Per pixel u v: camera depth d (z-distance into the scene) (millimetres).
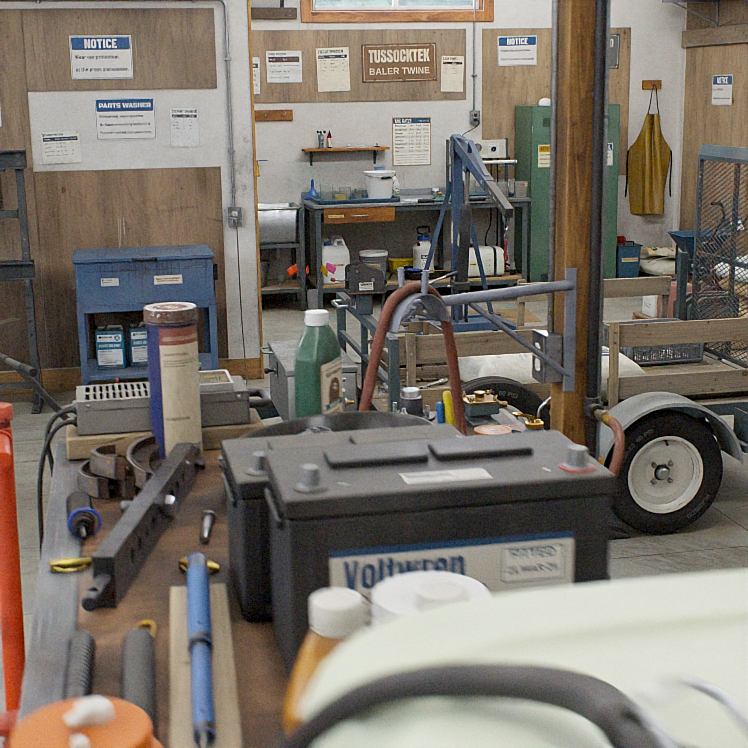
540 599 660
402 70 10824
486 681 507
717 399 5409
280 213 10313
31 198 7553
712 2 10604
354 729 587
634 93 11305
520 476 1235
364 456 1282
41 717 821
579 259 2968
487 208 11260
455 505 1211
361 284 5467
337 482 1225
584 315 3002
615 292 6394
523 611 639
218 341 7972
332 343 2075
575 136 2901
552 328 3031
